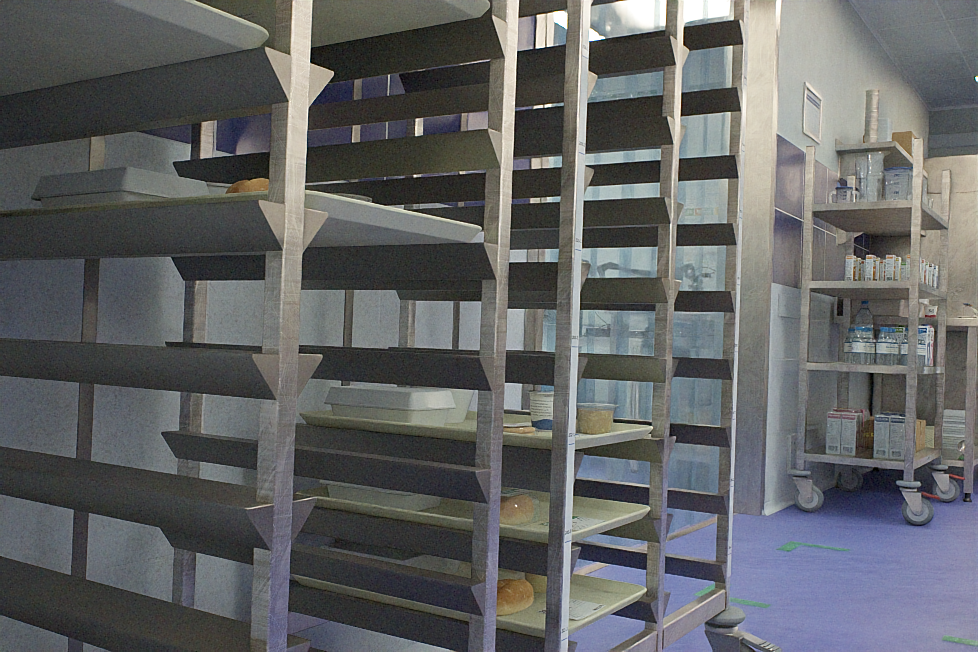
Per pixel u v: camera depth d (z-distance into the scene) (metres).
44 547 1.380
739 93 1.950
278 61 0.872
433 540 1.492
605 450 1.697
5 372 1.113
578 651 2.241
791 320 4.542
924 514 4.053
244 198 0.957
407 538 1.518
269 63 0.866
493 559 1.186
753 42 4.241
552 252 6.936
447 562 1.733
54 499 1.047
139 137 1.498
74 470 1.040
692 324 5.401
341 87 1.883
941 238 4.776
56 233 1.041
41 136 1.095
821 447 4.598
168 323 1.552
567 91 1.366
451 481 1.183
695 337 5.389
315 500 0.925
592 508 1.697
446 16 1.172
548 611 1.356
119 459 1.481
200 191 1.189
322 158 1.314
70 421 1.410
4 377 1.324
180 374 0.931
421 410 1.580
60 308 1.392
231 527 0.885
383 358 1.238
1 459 1.103
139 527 1.514
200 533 0.926
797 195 4.579
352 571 1.261
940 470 4.744
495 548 1.189
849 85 5.404
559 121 2.171
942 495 4.747
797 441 4.325
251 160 1.382
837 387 5.133
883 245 5.896
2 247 1.114
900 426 4.174
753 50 4.240
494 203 1.188
